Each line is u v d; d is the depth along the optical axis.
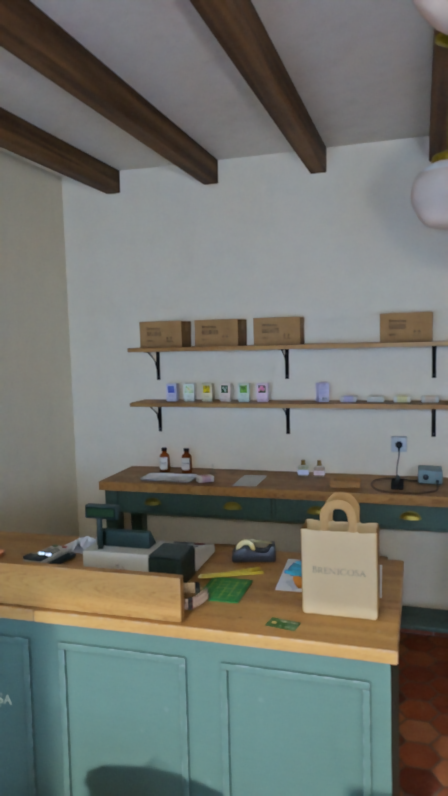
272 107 2.519
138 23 2.099
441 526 3.151
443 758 2.606
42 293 3.822
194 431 3.931
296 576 2.029
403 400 3.418
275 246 3.675
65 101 2.761
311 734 1.723
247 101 2.811
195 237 3.808
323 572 1.786
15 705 1.994
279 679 1.734
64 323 4.057
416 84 2.681
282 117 2.637
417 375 3.519
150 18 2.069
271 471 3.784
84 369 4.108
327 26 2.155
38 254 3.783
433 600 3.614
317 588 1.796
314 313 3.648
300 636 1.674
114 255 3.970
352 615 1.774
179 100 2.778
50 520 3.911
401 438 3.531
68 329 4.103
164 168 3.822
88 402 4.123
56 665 1.937
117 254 3.964
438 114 2.663
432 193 1.924
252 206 3.691
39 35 1.994
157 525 4.066
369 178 3.492
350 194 3.528
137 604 1.803
